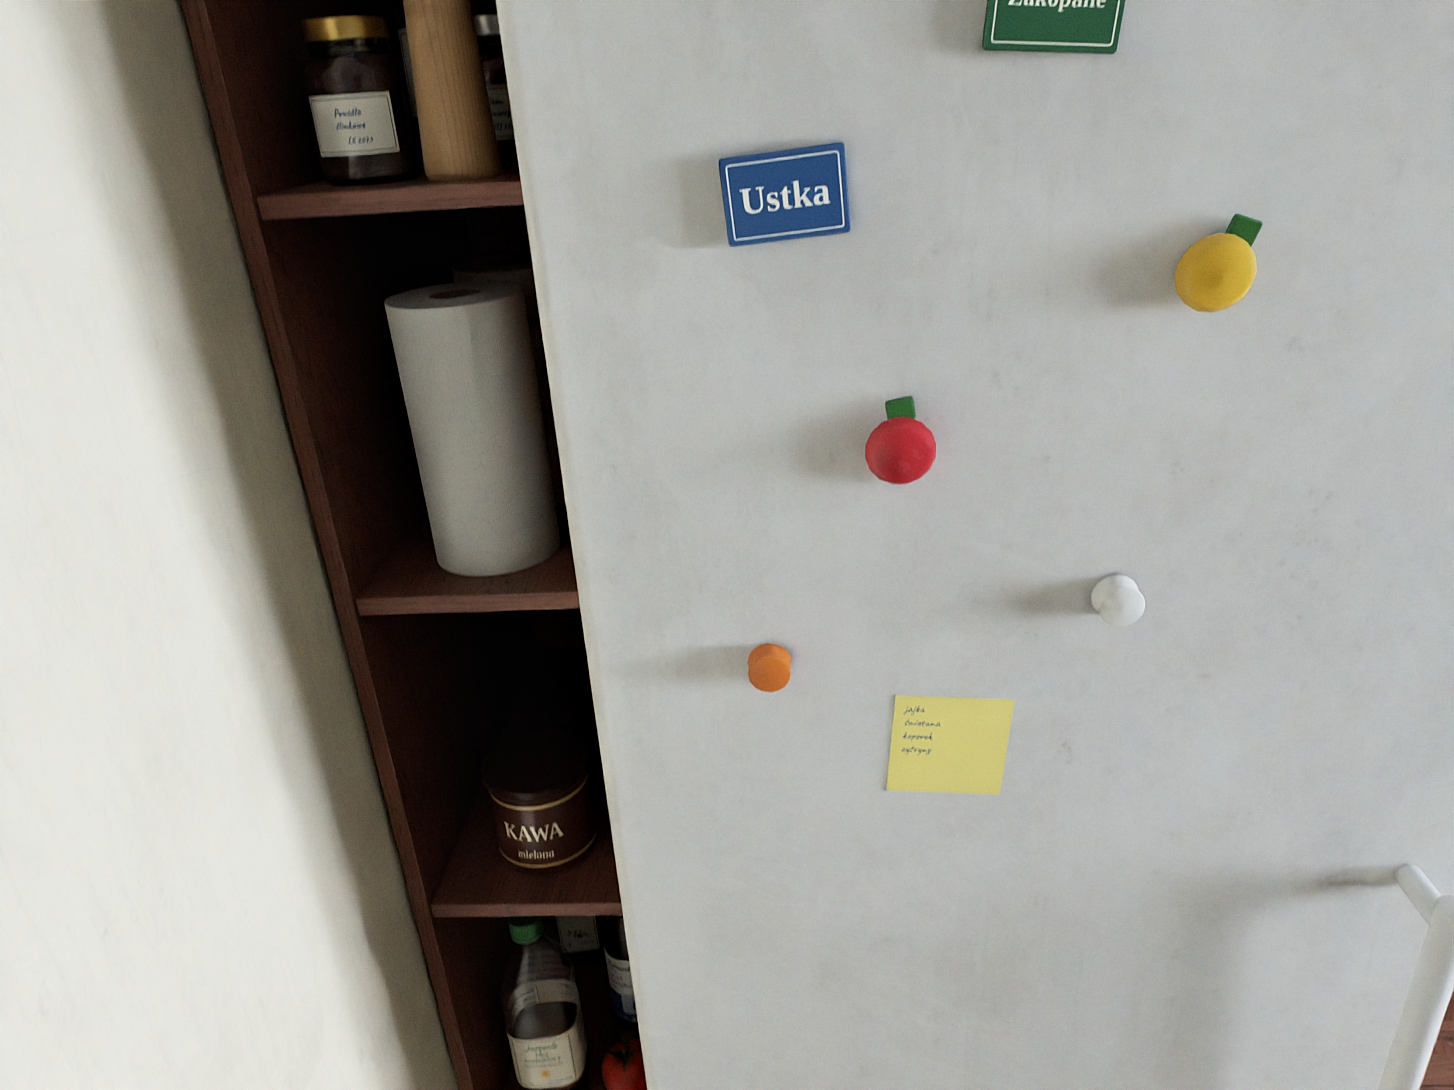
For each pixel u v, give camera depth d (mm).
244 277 734
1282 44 486
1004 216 525
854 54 496
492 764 1023
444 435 821
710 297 550
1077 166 513
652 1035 800
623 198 530
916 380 564
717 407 576
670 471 594
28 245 525
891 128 509
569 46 500
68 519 547
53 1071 523
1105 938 735
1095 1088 803
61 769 536
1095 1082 800
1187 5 480
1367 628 618
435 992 1040
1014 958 747
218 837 677
